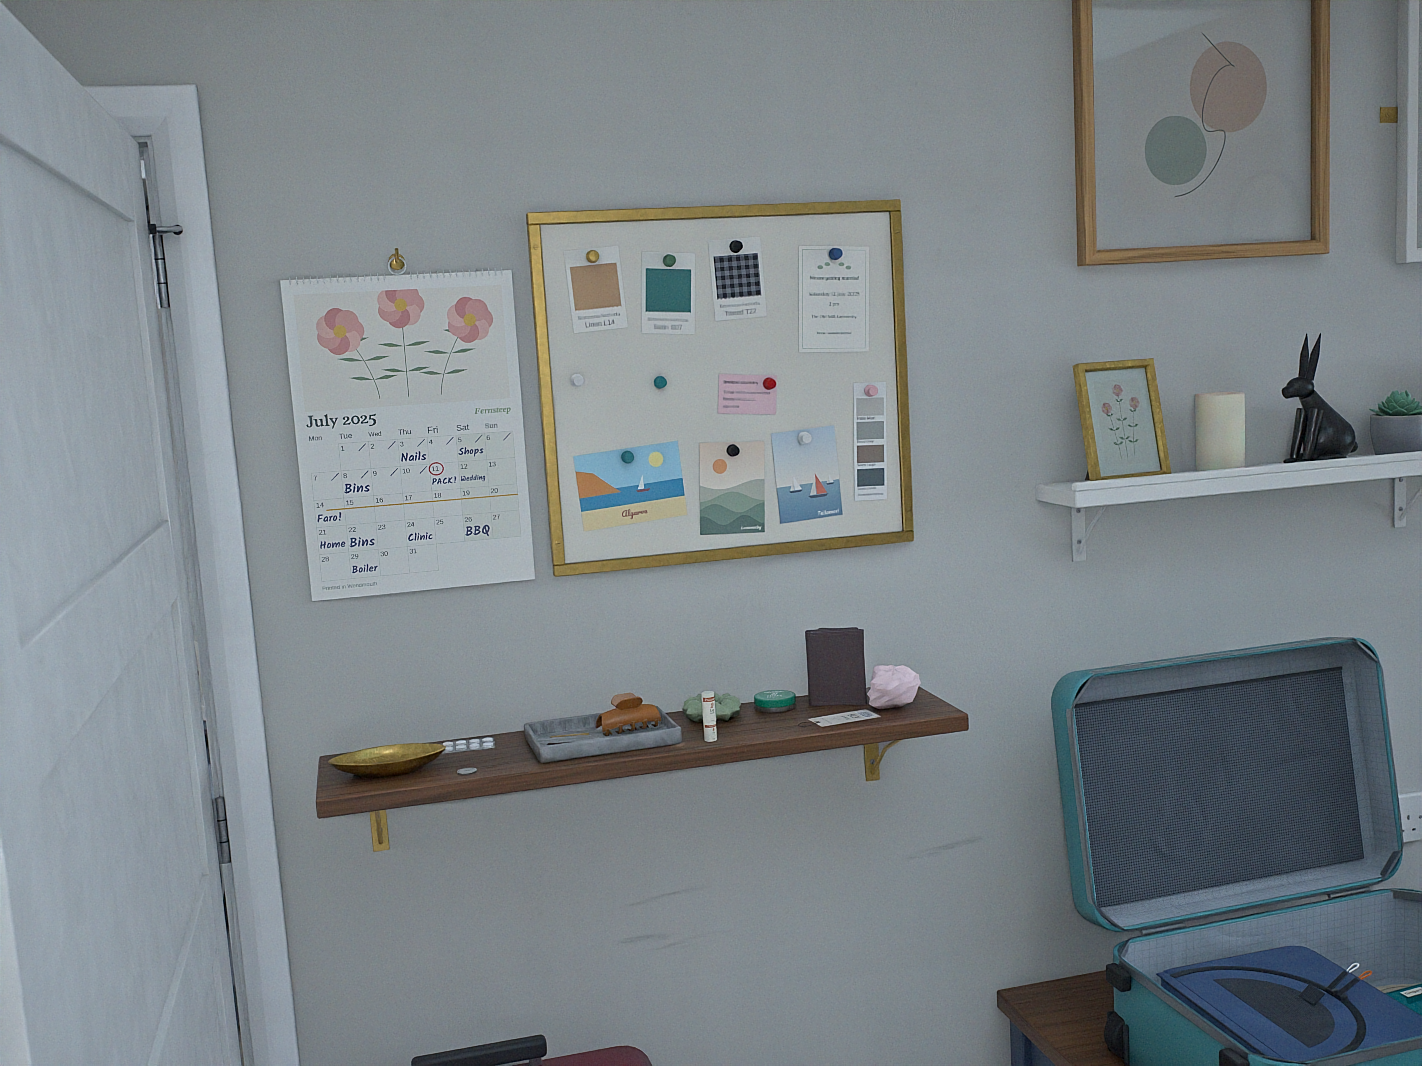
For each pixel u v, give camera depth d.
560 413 1.899
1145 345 2.124
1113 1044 1.921
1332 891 2.076
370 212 1.818
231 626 1.817
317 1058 1.931
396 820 1.920
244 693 1.831
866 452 2.016
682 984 2.055
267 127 1.774
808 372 1.981
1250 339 2.168
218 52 1.750
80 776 1.111
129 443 1.503
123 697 1.329
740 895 2.062
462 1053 1.903
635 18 1.874
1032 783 2.163
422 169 1.828
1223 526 2.195
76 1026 1.020
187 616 1.772
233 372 1.799
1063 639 2.147
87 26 1.709
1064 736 2.006
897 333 2.002
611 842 2.002
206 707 1.882
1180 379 2.146
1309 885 2.097
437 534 1.881
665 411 1.935
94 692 1.153
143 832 1.368
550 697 1.954
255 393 1.808
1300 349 2.193
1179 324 2.134
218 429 1.784
